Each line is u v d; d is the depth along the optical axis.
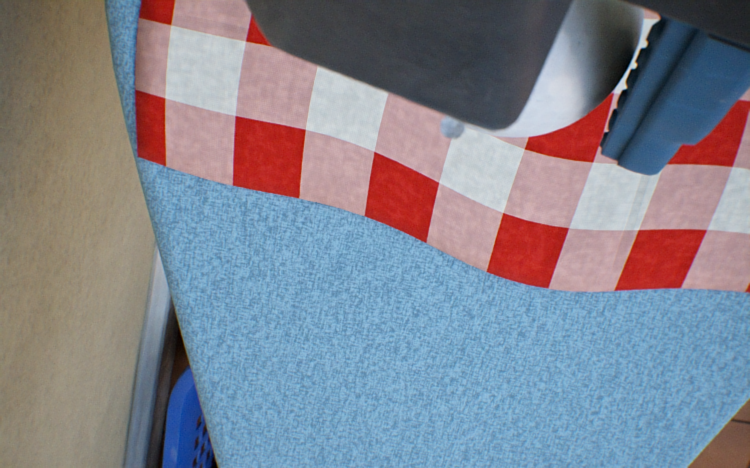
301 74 0.313
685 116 0.110
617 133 0.128
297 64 0.312
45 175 0.535
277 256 0.337
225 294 0.342
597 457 0.373
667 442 0.372
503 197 0.331
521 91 0.065
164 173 0.325
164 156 0.321
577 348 0.355
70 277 0.651
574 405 0.364
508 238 0.336
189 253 0.336
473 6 0.052
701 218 0.336
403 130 0.321
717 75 0.097
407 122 0.320
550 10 0.057
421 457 0.370
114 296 0.843
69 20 0.519
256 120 0.318
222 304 0.343
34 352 0.589
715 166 0.330
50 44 0.493
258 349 0.350
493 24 0.053
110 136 0.691
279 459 0.368
